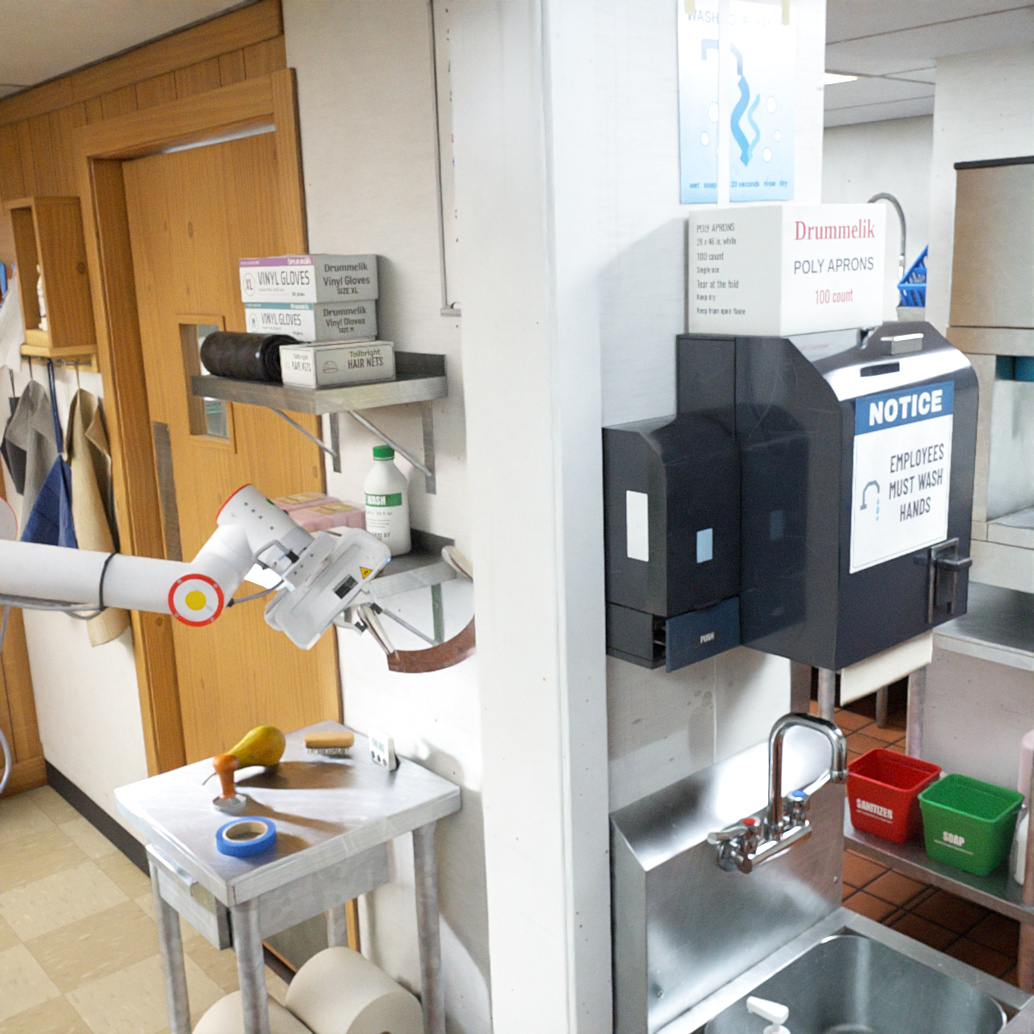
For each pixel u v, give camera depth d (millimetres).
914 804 2923
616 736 1379
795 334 1255
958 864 2812
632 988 1402
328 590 1714
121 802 2028
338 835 1853
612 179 1239
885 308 4716
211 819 1921
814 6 1420
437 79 1738
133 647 3129
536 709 1333
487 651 1386
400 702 2149
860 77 3330
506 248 1233
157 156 2685
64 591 1617
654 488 1229
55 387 3119
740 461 1294
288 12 2032
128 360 2934
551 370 1219
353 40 1899
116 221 2862
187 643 3053
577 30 1160
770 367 1244
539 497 1263
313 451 2207
